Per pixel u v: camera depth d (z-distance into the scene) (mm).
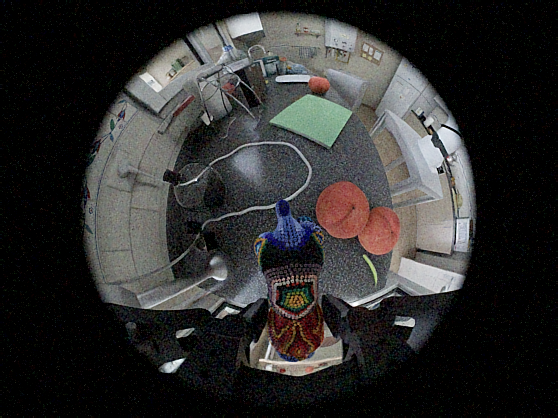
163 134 123
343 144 183
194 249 214
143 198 109
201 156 244
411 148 107
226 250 199
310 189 186
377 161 166
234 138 228
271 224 190
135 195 81
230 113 254
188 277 98
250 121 229
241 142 222
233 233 200
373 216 115
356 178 173
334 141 187
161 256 150
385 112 146
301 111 198
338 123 179
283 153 201
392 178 896
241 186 207
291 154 198
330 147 184
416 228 700
